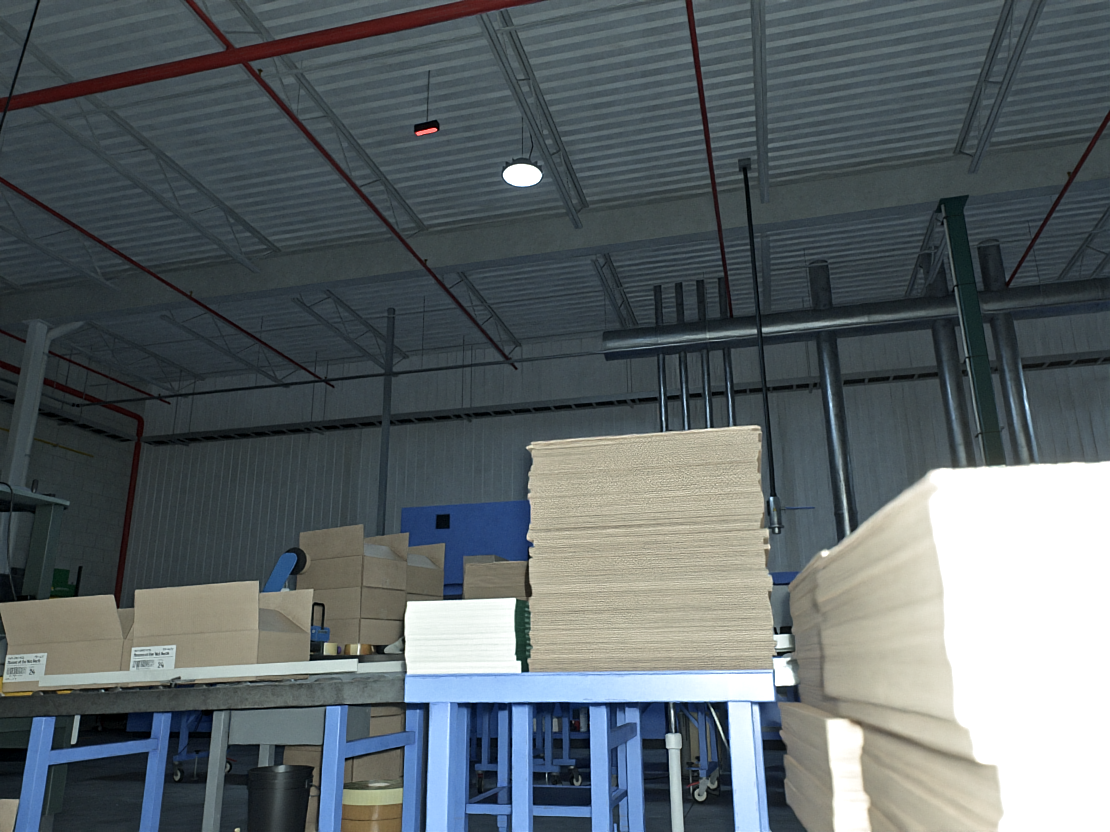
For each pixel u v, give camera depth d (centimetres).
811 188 825.1
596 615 149.6
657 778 619.5
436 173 819.8
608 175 826.8
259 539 1277.9
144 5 608.7
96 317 1014.2
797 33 643.8
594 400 1142.9
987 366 730.3
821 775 84.7
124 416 1352.6
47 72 677.3
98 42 647.9
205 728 1047.6
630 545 152.3
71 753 261.1
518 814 192.4
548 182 837.4
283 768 321.8
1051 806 38.7
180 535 1313.6
